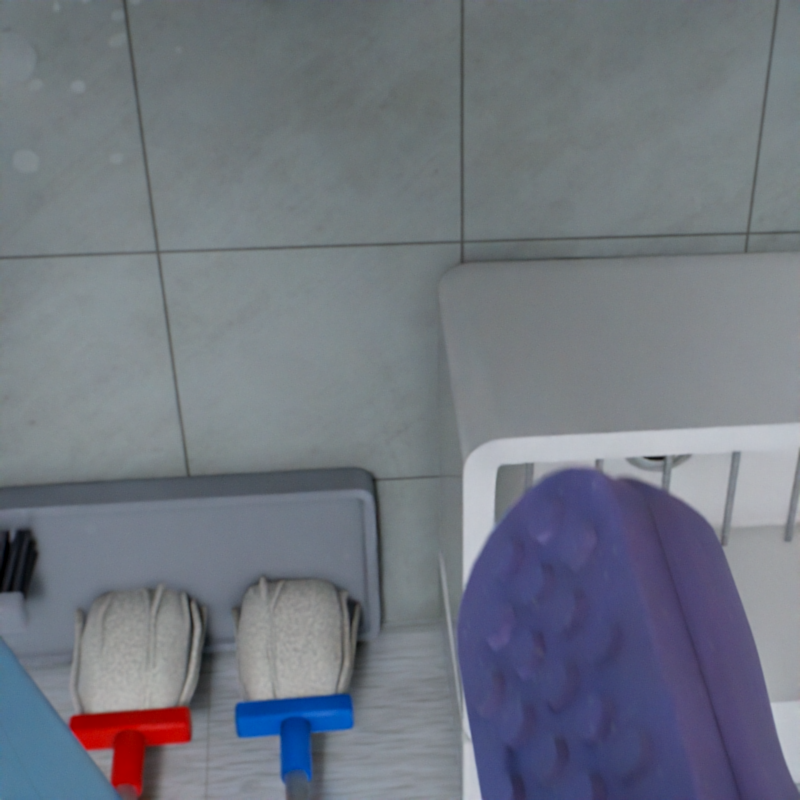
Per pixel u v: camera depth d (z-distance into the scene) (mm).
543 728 93
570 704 92
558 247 1592
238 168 1476
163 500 1655
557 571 98
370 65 1434
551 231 1579
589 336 1480
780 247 1639
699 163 1559
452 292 1547
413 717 1762
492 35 1436
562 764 90
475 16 1422
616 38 1459
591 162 1537
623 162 1543
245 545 1723
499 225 1564
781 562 1792
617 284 1562
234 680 1790
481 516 1389
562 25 1442
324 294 1580
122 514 1667
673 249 1618
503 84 1469
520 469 1730
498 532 105
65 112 1411
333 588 1772
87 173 1452
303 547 1739
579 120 1506
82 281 1523
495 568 103
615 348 1466
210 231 1513
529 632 98
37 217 1472
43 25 1357
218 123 1444
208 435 1665
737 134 1545
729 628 94
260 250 1536
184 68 1405
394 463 1732
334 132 1470
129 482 1675
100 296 1537
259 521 1705
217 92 1425
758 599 1741
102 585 1724
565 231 1582
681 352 1467
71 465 1658
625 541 94
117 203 1477
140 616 1700
